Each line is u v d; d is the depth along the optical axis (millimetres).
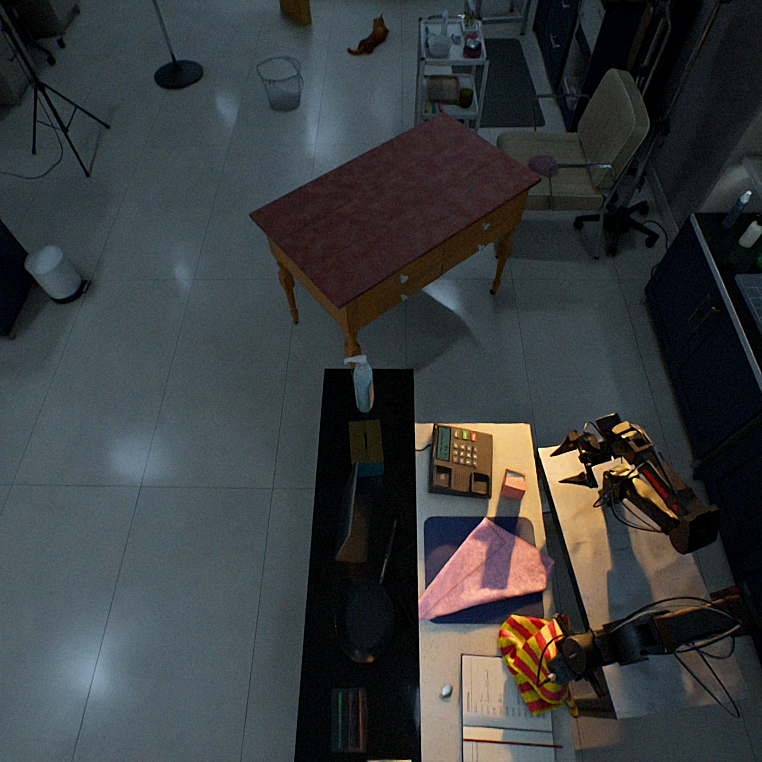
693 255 2323
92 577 2155
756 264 2146
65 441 2477
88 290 2961
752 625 976
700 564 2148
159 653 2007
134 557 2196
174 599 2108
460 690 1282
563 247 3078
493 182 2242
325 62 4157
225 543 2222
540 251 3064
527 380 2616
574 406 2537
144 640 2031
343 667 1033
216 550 2208
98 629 2053
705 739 1840
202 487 2352
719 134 2646
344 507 1109
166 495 2334
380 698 1004
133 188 3407
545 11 3970
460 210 2155
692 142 2887
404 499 1209
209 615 2076
